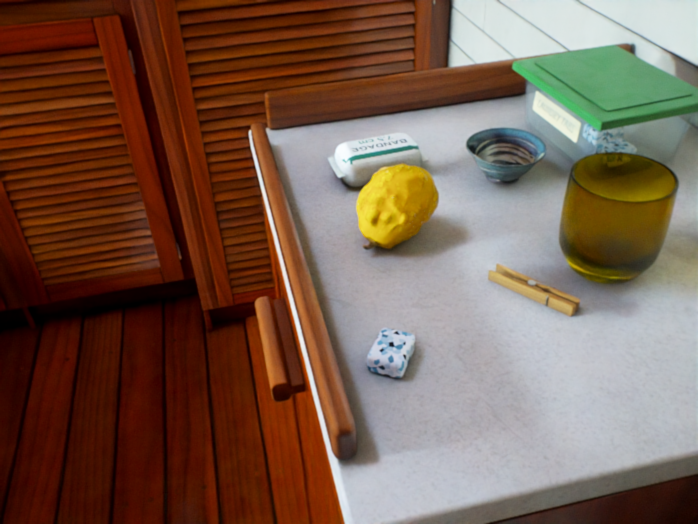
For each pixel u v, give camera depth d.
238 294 1.703
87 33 1.401
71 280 1.736
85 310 1.885
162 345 1.773
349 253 0.591
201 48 1.329
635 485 0.419
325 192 0.675
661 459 0.411
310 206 0.656
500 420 0.439
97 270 1.745
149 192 1.640
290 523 1.347
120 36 1.418
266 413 1.573
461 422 0.438
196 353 1.741
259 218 1.592
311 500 1.007
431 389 0.462
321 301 0.541
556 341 0.494
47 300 1.753
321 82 1.426
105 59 1.438
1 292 1.725
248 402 1.601
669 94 0.650
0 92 1.442
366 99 0.793
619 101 0.643
